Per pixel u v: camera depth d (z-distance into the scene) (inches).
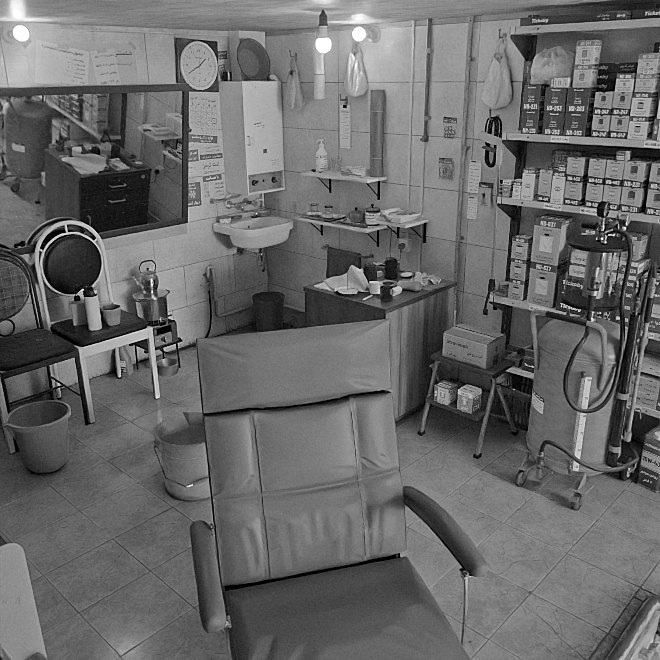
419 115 150.48
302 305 195.27
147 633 90.37
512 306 147.04
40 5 106.01
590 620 91.50
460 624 91.17
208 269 183.57
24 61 138.26
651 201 113.08
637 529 109.58
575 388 109.50
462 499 117.94
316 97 166.58
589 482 122.32
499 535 108.64
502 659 85.61
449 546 69.96
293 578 77.17
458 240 150.39
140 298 161.96
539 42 127.62
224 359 74.23
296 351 75.71
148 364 175.25
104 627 91.44
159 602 95.69
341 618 68.98
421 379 144.30
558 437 113.82
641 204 115.04
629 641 86.12
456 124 144.64
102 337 142.01
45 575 101.20
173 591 97.71
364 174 161.39
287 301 199.45
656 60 106.84
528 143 134.55
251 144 174.39
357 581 75.43
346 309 136.11
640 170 112.61
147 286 162.59
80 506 117.41
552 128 121.42
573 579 98.96
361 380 79.02
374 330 78.29
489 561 102.86
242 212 186.63
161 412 150.05
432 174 152.29
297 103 172.39
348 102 163.45
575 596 95.74
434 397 135.02
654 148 118.68
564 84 117.73
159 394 156.26
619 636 88.73
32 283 144.83
